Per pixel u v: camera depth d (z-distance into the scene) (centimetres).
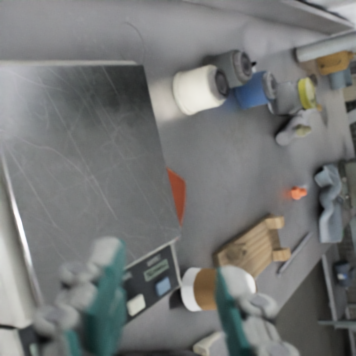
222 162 85.3
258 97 91.4
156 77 71.6
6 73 39.7
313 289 371.7
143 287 55.4
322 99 145.5
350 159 153.3
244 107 94.5
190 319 70.1
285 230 105.6
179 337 67.2
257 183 96.6
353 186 147.5
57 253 41.6
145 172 53.9
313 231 121.3
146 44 70.6
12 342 40.3
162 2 76.1
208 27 88.3
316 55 125.7
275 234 97.3
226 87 74.9
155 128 56.7
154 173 55.3
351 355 435.8
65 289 17.6
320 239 123.9
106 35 63.1
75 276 17.4
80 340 16.0
